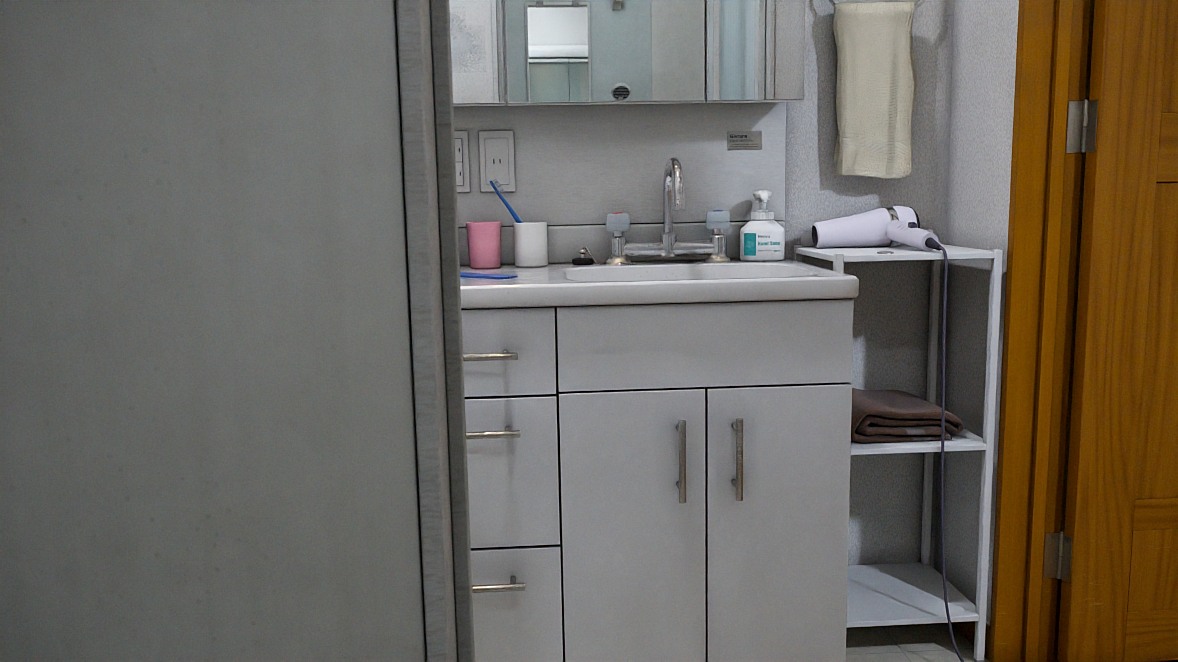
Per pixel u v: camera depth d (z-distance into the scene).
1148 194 1.700
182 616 0.605
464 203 1.921
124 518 0.593
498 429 1.554
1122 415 1.758
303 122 0.566
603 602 1.611
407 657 0.620
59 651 0.603
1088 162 1.704
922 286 2.043
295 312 0.582
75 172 0.561
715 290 1.534
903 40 1.909
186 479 0.593
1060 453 1.800
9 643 0.600
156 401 0.584
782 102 1.936
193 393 0.585
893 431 1.818
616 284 1.523
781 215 1.970
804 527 1.617
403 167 0.579
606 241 1.946
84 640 0.603
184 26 0.554
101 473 0.588
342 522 0.604
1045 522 1.818
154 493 0.592
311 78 0.563
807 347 1.571
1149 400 1.764
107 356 0.578
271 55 0.560
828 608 1.642
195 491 0.594
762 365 1.570
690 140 1.934
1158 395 1.764
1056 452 1.799
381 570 0.610
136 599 0.601
